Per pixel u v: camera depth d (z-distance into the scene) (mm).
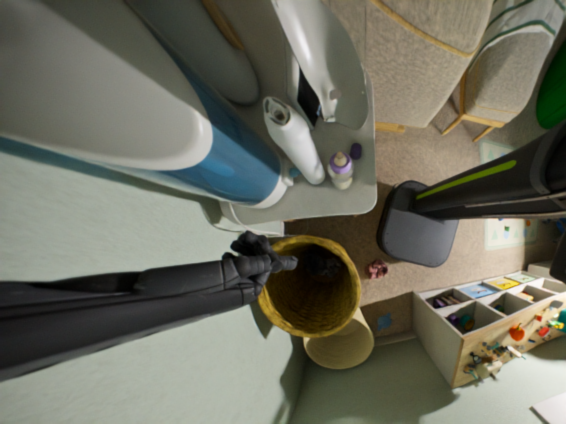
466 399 643
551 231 1619
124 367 244
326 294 851
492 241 1321
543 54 687
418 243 868
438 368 854
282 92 320
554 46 1098
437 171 1062
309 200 398
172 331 271
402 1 345
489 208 436
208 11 259
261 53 306
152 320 74
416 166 1016
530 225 1457
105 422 244
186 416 298
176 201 292
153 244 262
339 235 986
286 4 239
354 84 301
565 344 908
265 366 482
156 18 249
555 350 864
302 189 386
